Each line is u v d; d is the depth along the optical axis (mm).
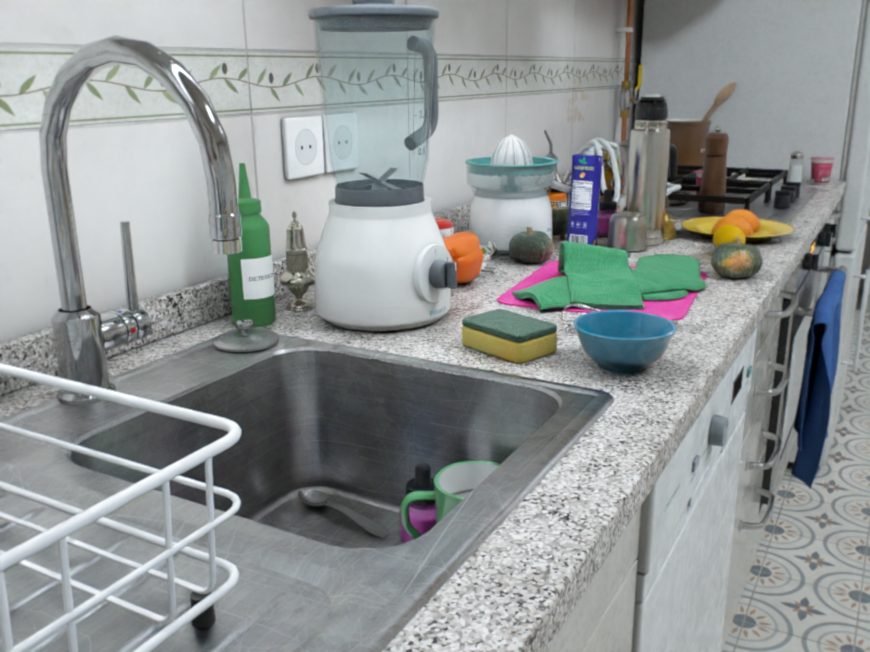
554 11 1933
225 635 470
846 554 2151
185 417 487
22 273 844
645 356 841
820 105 2284
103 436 743
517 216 1391
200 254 1055
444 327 1028
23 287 847
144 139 955
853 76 2249
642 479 652
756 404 1535
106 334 807
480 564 533
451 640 462
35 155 839
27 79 820
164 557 423
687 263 1311
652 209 1464
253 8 1079
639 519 837
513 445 853
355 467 960
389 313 992
